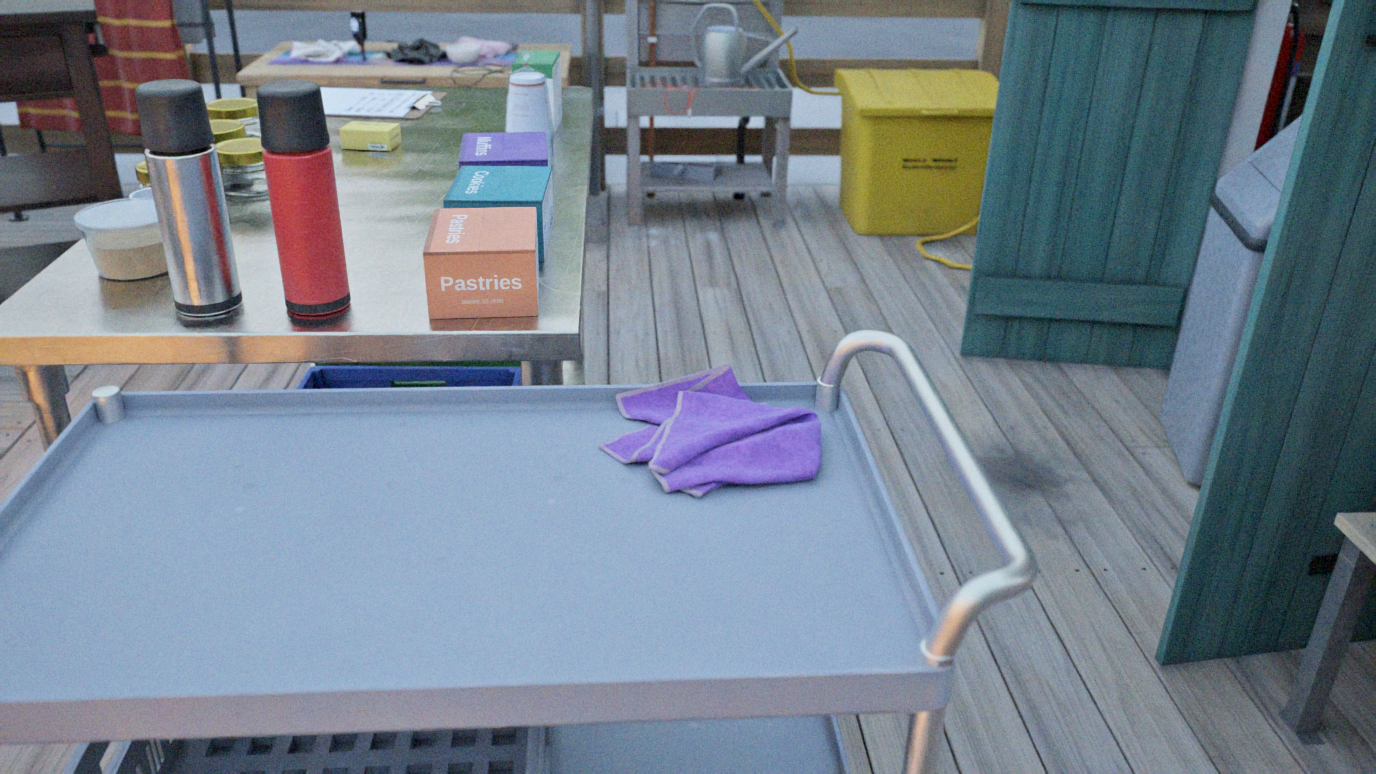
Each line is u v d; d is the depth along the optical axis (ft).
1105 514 8.335
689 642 2.737
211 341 4.212
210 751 3.896
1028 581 2.543
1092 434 9.417
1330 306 5.769
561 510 3.243
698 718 2.579
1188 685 6.696
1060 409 9.806
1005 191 9.858
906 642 2.753
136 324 4.260
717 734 4.026
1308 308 5.749
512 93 6.058
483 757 3.854
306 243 4.222
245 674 2.606
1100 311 10.190
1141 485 8.706
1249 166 8.396
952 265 12.808
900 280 12.472
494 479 3.386
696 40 14.185
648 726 4.055
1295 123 8.307
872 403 9.842
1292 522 6.422
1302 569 6.614
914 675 2.562
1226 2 8.908
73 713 2.441
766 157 14.885
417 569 2.978
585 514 3.227
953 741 6.252
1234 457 6.117
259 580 2.923
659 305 11.707
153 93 3.954
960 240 13.697
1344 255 5.640
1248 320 5.779
